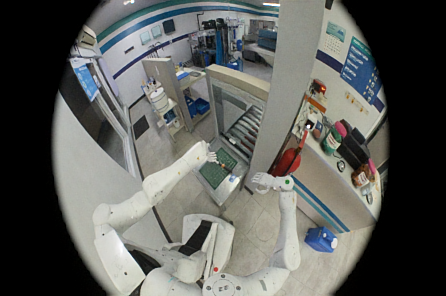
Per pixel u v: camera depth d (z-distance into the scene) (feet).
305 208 3.189
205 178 2.925
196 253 1.367
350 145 1.342
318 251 2.225
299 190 3.076
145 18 6.080
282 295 1.730
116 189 2.340
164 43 9.595
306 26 0.526
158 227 3.428
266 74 10.642
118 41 5.364
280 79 1.152
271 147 2.002
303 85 0.945
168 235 3.649
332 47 2.126
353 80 1.924
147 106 9.666
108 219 0.616
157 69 5.085
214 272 2.085
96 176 1.620
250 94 1.693
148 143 6.711
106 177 2.086
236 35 16.468
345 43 1.446
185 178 5.138
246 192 4.508
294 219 1.097
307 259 2.319
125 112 8.191
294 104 1.182
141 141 6.926
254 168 3.000
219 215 4.101
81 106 5.492
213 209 4.259
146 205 1.102
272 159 2.163
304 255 2.475
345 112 3.005
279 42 0.865
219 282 0.474
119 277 0.179
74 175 0.795
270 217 3.767
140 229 2.346
